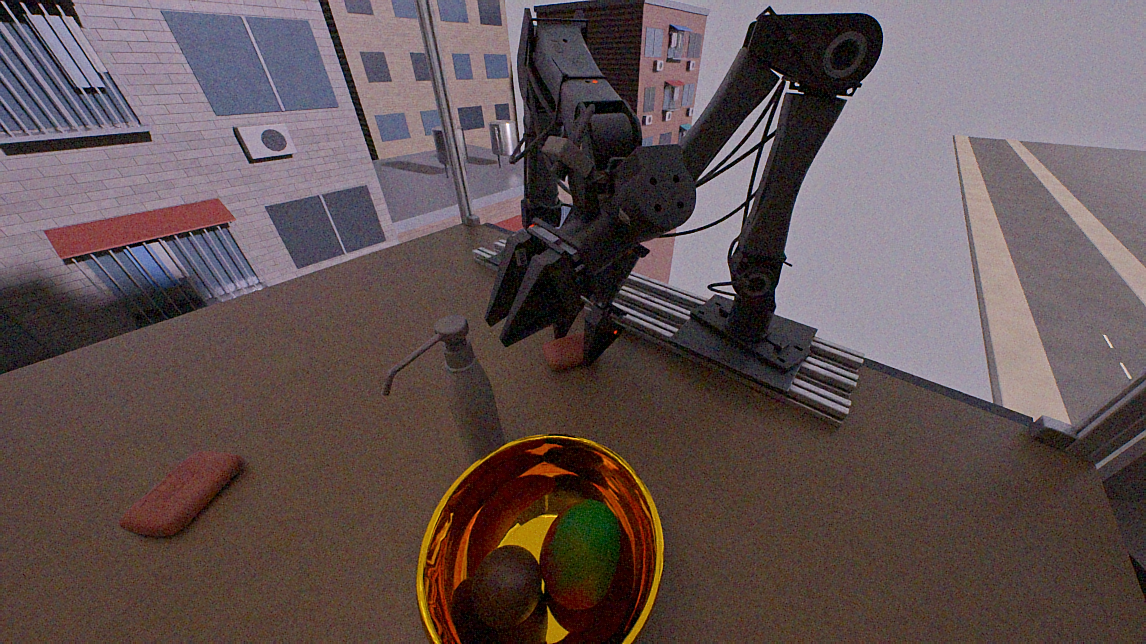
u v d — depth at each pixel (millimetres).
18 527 390
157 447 472
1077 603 339
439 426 500
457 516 340
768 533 388
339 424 503
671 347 626
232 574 355
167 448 470
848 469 450
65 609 332
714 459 460
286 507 409
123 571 357
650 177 306
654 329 633
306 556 369
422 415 516
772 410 526
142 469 446
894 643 315
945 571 360
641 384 567
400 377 578
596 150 370
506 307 396
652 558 299
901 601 340
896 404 536
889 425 505
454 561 329
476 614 315
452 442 479
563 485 402
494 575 287
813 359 571
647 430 496
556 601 333
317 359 612
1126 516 556
